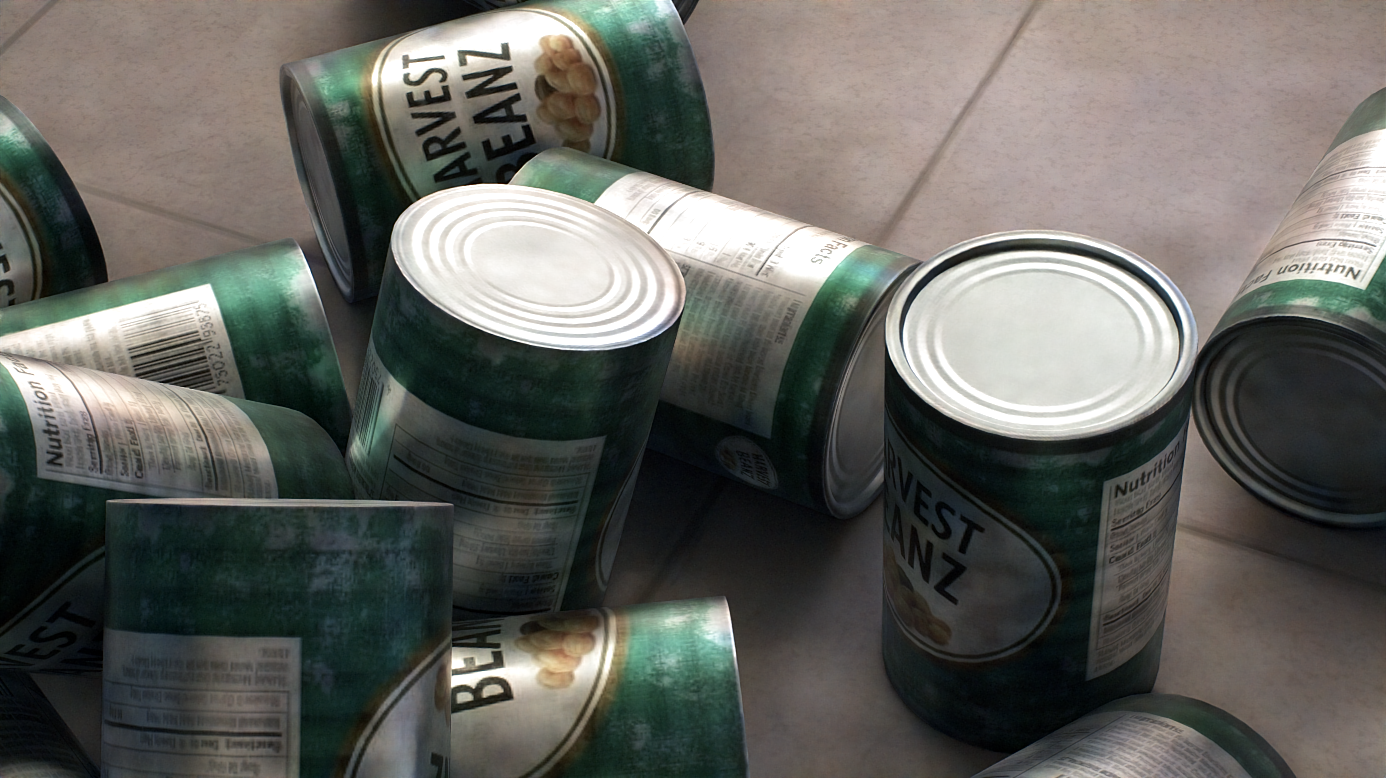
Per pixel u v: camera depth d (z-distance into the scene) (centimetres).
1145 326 63.5
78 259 77.3
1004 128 86.2
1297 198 75.6
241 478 63.9
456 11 91.8
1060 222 82.8
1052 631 65.1
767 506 74.9
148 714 54.1
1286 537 73.3
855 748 68.7
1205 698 69.4
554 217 66.9
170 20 92.1
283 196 85.2
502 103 77.7
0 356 61.2
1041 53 88.8
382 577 54.4
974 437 61.3
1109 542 63.4
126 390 63.1
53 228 76.6
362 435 66.0
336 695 53.8
